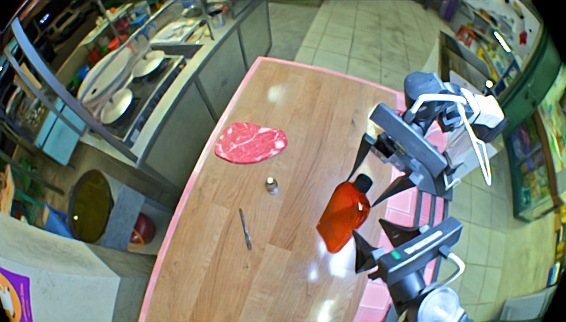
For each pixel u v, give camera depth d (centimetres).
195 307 60.9
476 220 141.5
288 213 72.7
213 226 72.3
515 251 114.8
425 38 252.4
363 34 248.3
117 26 329.7
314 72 97.5
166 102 101.6
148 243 145.6
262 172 79.0
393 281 18.7
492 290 106.9
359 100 89.6
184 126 121.8
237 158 80.0
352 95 90.8
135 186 178.5
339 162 78.7
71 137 169.0
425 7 306.1
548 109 74.2
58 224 120.3
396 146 29.4
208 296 62.6
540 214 85.5
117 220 90.4
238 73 166.5
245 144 81.9
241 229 71.5
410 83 25.8
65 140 160.5
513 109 120.2
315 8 282.7
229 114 90.3
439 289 16.0
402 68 218.8
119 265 70.7
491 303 100.5
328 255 66.2
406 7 303.1
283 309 60.0
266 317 59.1
